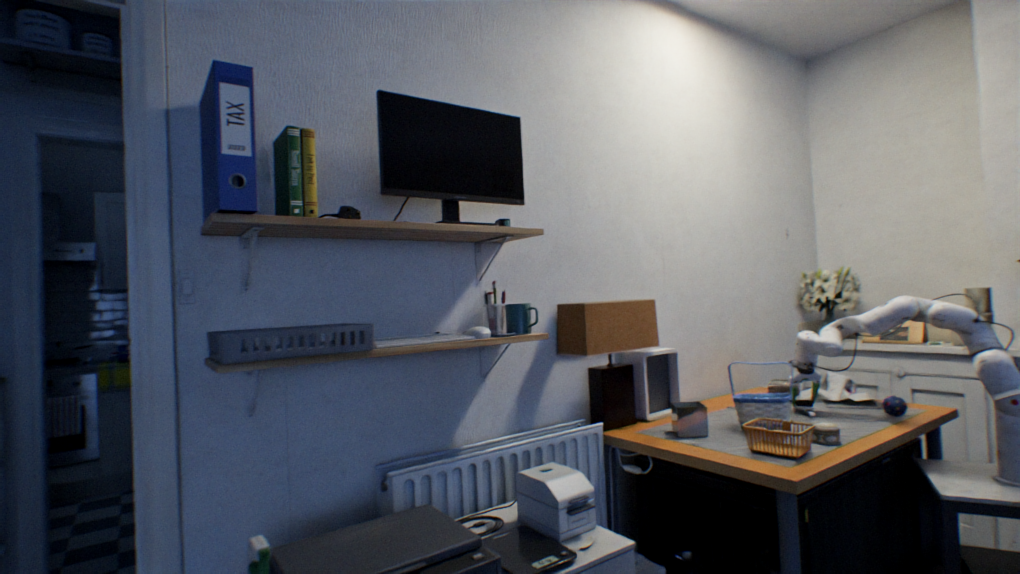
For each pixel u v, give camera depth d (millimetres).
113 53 2295
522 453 1709
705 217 2593
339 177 1584
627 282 2262
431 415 1717
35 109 2231
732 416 2109
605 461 1991
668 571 2081
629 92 2326
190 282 1344
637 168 2332
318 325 1524
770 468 1484
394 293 1665
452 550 1131
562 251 2064
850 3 2602
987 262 2571
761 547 2450
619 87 2291
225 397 1387
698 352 2512
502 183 1728
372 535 1205
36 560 2157
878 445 1658
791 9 2632
